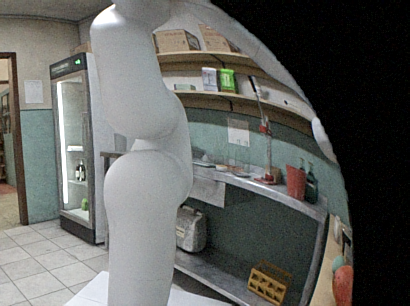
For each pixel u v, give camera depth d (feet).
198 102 5.522
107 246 8.285
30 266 7.731
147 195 0.975
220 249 6.522
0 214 12.453
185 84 5.163
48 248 8.738
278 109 3.101
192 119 6.011
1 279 7.180
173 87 6.071
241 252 5.868
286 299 4.068
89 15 7.151
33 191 10.434
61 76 7.333
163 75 6.159
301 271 4.081
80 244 8.868
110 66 0.859
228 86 4.090
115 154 6.630
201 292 5.940
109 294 1.344
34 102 9.045
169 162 1.018
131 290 1.203
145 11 0.648
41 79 8.763
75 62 6.428
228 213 5.990
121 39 0.769
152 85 0.847
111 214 1.137
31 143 9.664
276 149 3.956
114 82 0.885
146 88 0.850
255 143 4.495
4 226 10.906
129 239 1.111
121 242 1.149
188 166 1.195
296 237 4.105
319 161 2.666
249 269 5.369
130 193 1.006
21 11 6.659
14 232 10.216
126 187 1.006
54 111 8.299
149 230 1.051
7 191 16.912
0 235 10.042
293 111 2.481
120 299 1.262
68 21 7.829
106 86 0.927
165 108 0.899
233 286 4.844
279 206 4.421
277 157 4.021
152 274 1.143
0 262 8.069
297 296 4.042
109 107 0.969
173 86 6.053
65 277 7.077
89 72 6.354
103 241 8.703
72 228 9.466
